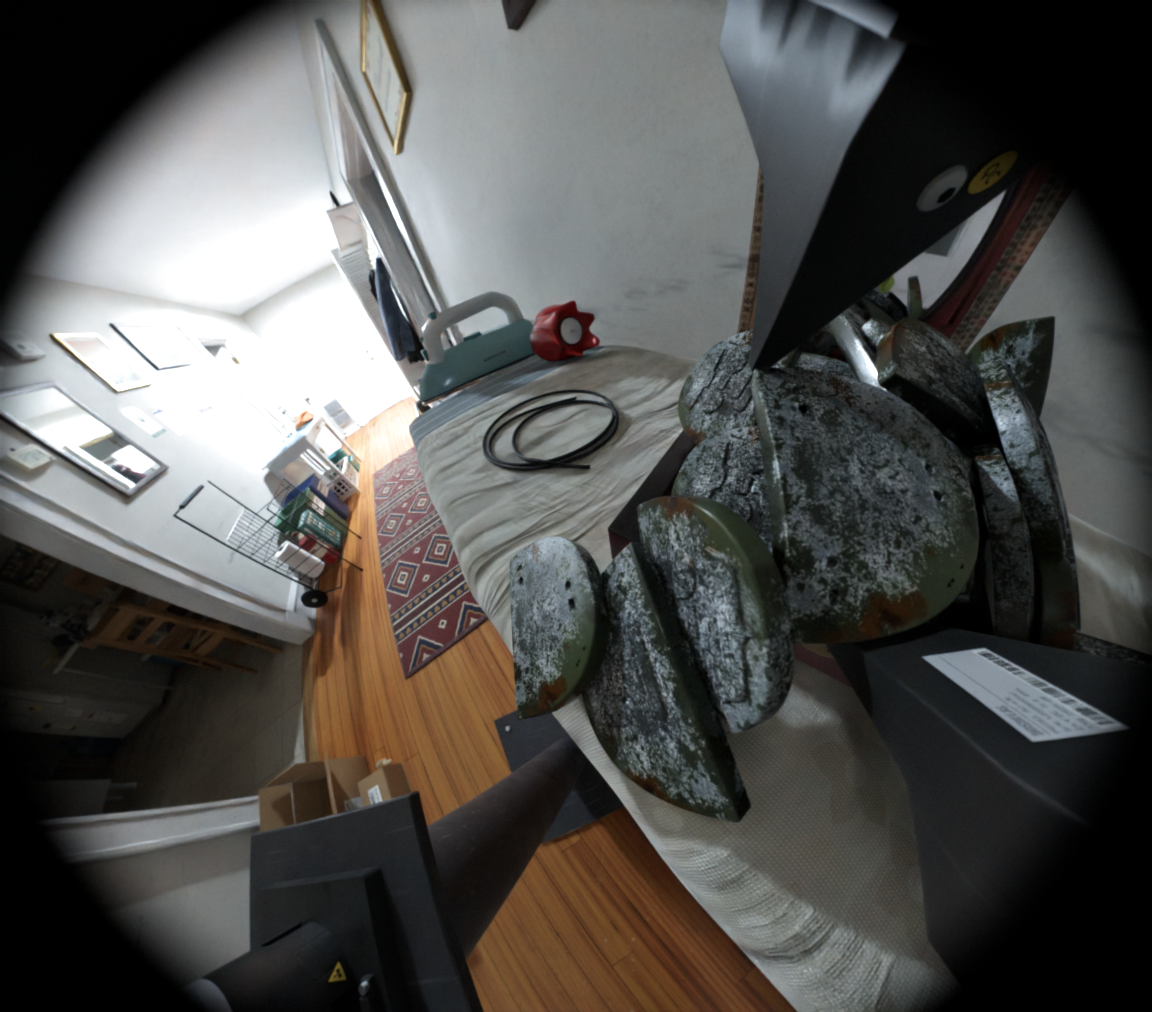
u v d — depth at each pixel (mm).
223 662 900
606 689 69
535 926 365
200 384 1035
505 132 215
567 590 83
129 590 838
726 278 216
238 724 854
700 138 122
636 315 348
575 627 74
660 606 61
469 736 768
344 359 3056
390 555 1452
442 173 356
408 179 441
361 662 1026
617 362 303
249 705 930
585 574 79
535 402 267
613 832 518
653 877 418
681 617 61
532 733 740
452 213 448
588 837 519
